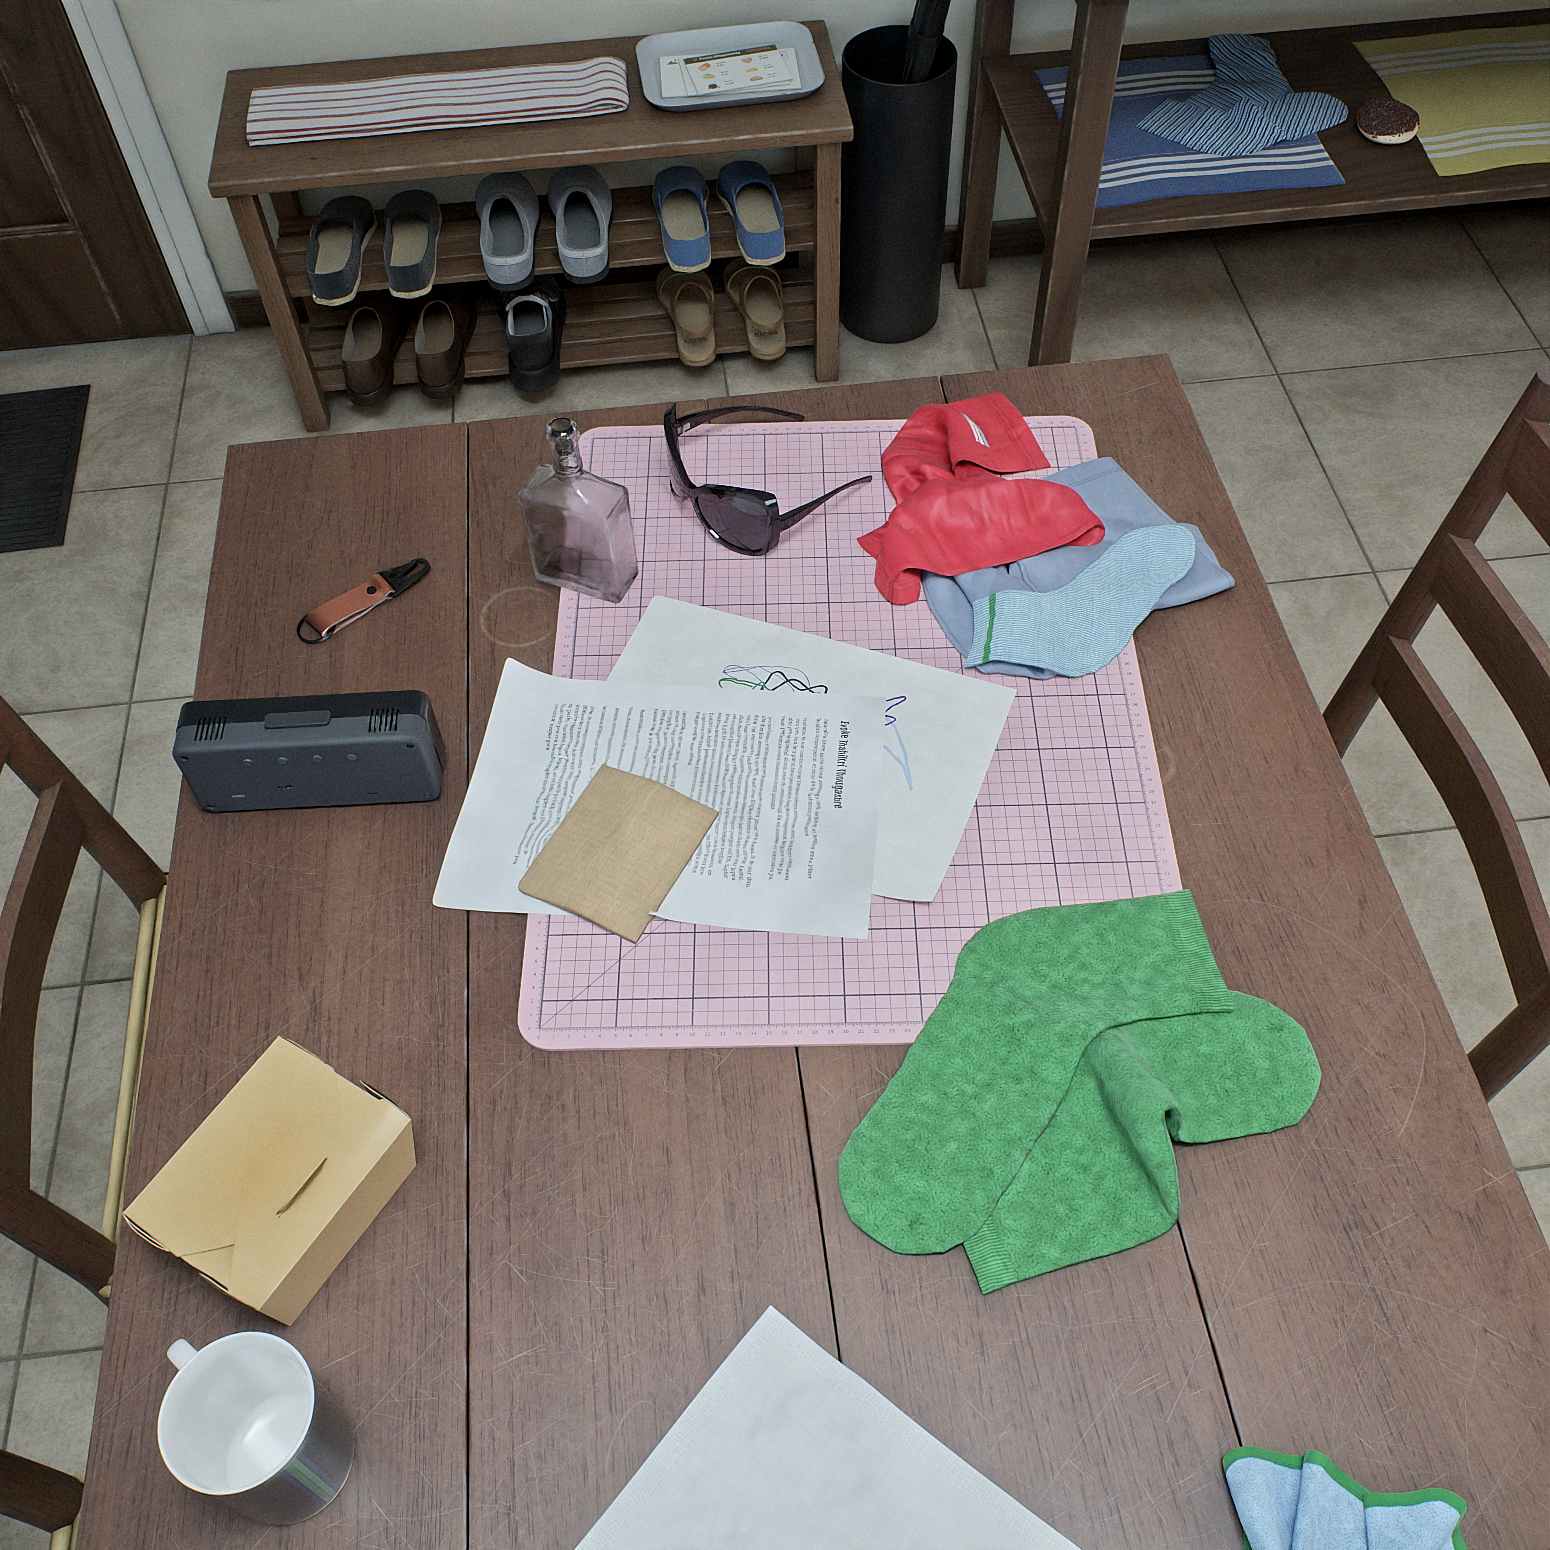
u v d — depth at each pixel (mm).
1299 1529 795
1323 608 2203
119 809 2043
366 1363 879
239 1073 989
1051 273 2053
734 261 2596
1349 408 2455
